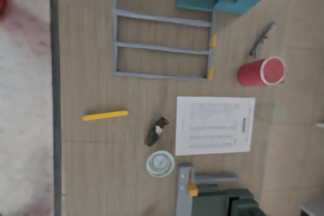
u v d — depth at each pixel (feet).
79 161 1.380
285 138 4.744
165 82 1.404
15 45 1.292
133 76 1.303
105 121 1.367
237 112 1.558
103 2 1.231
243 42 1.472
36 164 1.454
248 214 1.509
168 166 1.489
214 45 1.310
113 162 1.432
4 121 1.359
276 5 1.473
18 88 1.341
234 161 1.648
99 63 1.291
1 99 1.332
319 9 4.305
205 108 1.494
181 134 1.492
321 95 4.732
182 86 1.435
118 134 1.402
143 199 1.537
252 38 1.481
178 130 1.481
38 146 1.434
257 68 1.233
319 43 4.457
